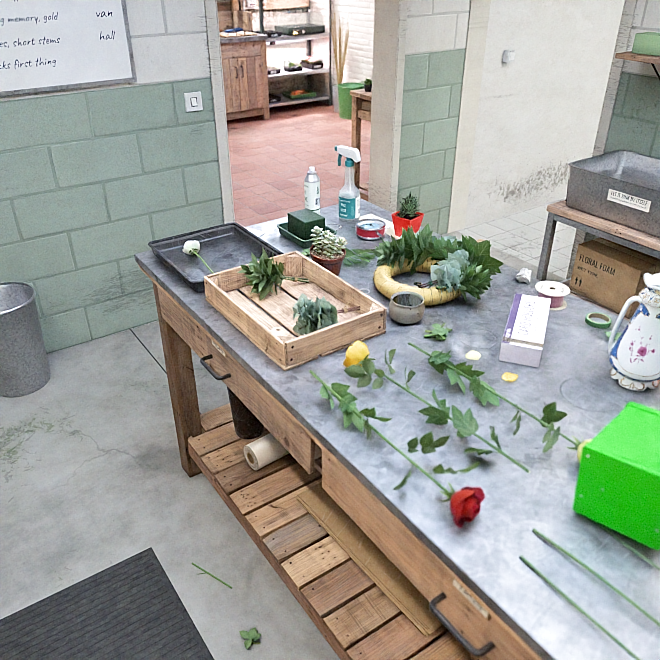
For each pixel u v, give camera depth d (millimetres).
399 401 1362
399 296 1675
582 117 4803
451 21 3724
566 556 1015
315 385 1413
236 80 7022
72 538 2181
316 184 2190
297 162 5970
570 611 931
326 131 6967
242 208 4932
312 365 1480
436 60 3783
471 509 1039
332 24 7278
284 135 6828
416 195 4160
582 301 1740
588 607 936
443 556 1029
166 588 2003
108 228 3078
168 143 3068
